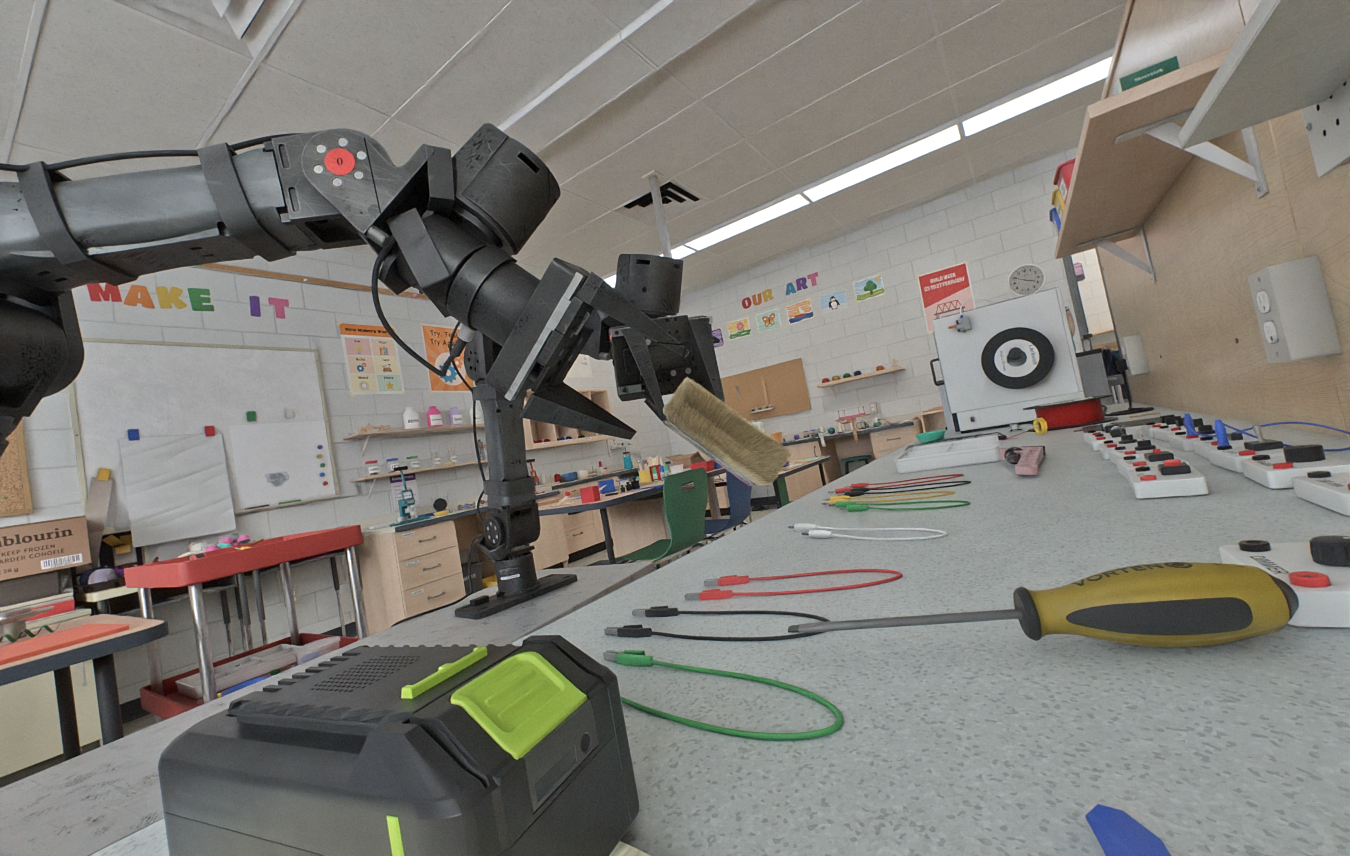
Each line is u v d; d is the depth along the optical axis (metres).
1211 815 0.152
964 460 1.009
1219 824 0.149
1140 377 1.694
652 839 0.183
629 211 4.465
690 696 0.282
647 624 0.415
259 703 0.186
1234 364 0.926
